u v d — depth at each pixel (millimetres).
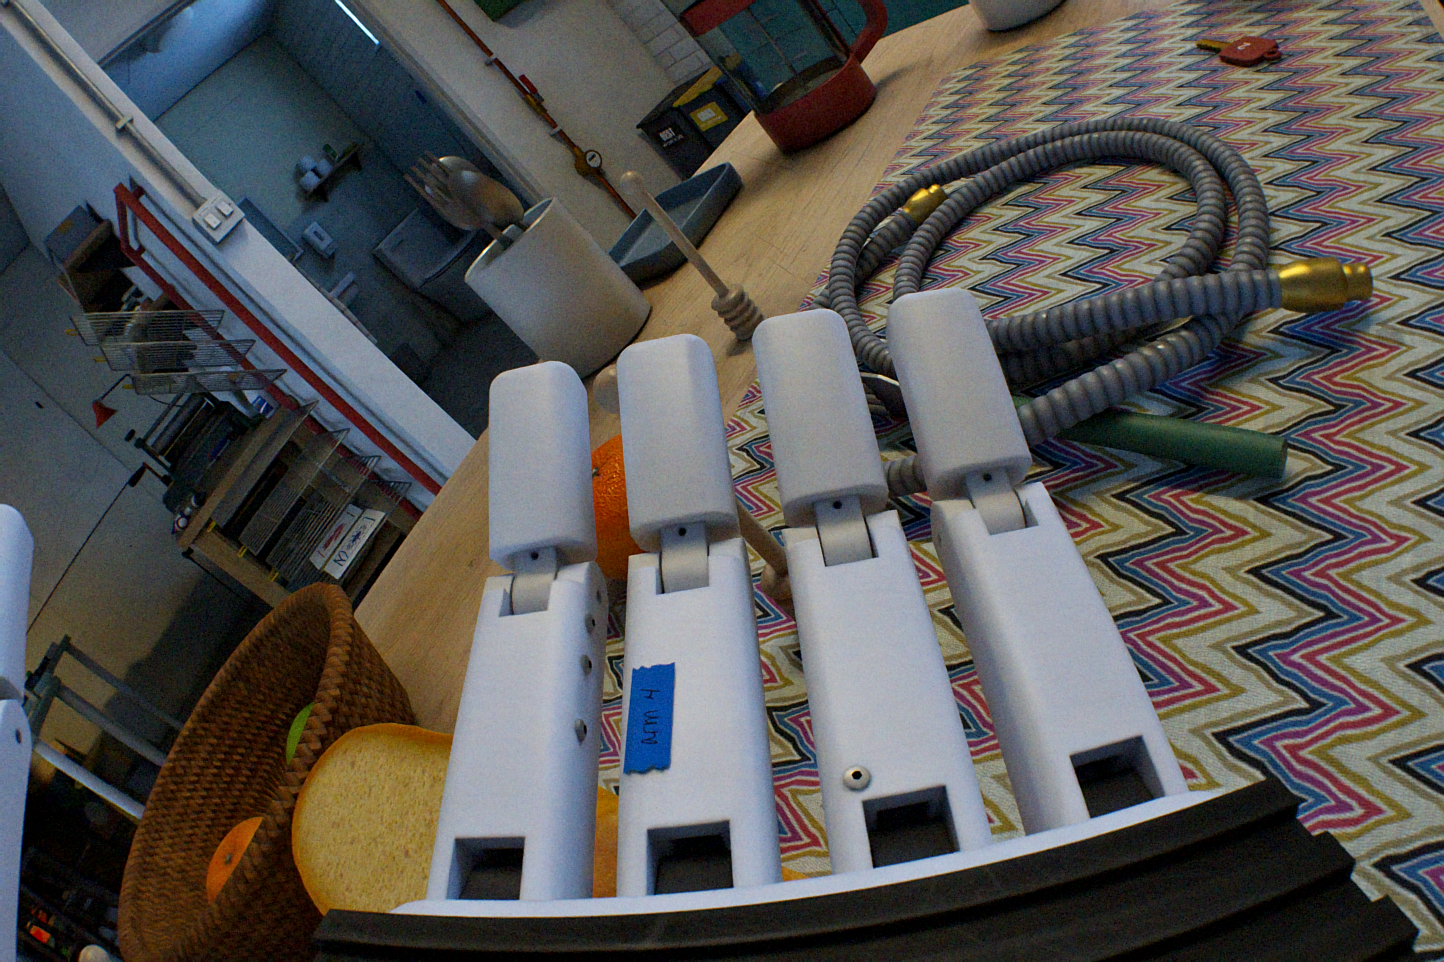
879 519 93
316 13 3665
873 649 76
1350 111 210
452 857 66
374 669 325
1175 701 147
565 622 89
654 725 74
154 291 2094
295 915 244
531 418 106
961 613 87
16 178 2077
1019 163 329
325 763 209
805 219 473
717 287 395
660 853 69
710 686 77
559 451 103
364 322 4607
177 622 3817
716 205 578
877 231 396
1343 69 225
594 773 82
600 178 2776
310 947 255
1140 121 283
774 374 102
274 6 3719
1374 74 210
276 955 244
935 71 523
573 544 100
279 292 1483
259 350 1872
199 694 3669
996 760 169
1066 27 433
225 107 3894
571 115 2749
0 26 999
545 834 67
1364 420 149
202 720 392
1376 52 215
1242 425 178
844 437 96
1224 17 312
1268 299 175
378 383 1641
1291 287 169
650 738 73
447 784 74
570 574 97
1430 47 192
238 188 4010
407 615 456
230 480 1966
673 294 528
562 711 79
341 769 200
